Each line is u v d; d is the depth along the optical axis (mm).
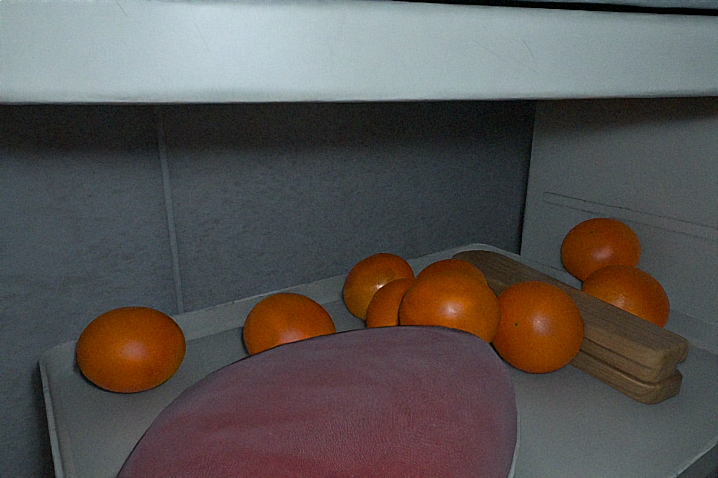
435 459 213
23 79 150
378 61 183
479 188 914
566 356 384
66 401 377
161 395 383
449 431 227
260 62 170
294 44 172
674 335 387
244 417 228
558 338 379
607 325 401
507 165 941
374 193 783
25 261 545
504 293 415
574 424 355
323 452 208
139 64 158
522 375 411
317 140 704
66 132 535
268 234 698
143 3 154
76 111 536
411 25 184
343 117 718
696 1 213
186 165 612
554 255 617
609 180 545
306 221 727
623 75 222
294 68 174
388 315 411
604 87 221
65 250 563
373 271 470
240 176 654
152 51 158
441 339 297
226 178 644
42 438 601
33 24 147
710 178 467
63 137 535
